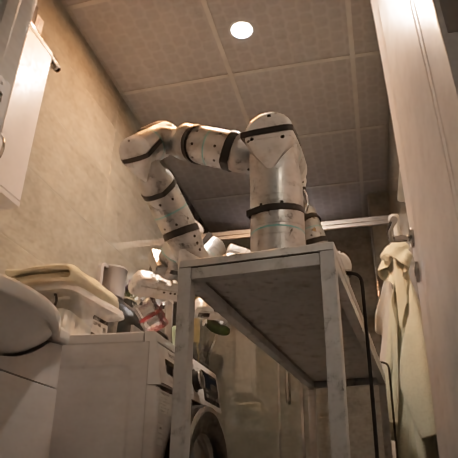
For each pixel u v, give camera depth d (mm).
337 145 3279
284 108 2971
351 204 3944
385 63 1564
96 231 2459
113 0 2311
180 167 3529
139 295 1775
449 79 724
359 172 3541
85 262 2326
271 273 993
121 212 2747
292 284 1116
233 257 1014
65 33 2333
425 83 921
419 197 1154
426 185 1038
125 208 2801
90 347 1464
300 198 1233
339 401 841
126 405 1371
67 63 2330
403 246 2288
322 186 3711
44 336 1247
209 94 2875
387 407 1958
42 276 1660
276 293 1167
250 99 2907
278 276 1076
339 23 2412
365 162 3441
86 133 2451
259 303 1230
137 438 1323
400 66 1231
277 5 2329
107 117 2690
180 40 2526
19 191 1644
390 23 1320
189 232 1557
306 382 1978
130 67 2694
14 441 1160
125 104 2932
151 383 1377
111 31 2476
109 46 2562
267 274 998
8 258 1800
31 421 1231
